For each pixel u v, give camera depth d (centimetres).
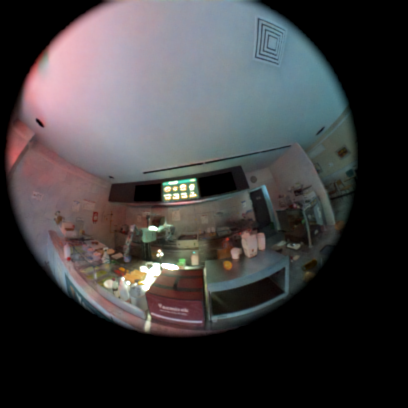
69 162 125.1
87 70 26.4
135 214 294.7
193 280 29.9
